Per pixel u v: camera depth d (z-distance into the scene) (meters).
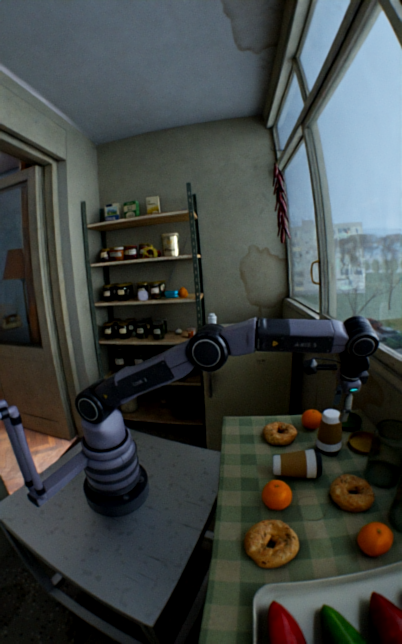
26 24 0.738
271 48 1.022
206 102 1.572
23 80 1.102
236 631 0.164
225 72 1.249
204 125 1.847
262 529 0.314
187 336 1.861
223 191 1.873
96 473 0.550
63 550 0.424
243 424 0.673
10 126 1.107
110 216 1.938
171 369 0.490
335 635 0.110
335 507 0.338
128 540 0.468
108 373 2.035
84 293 1.833
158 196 1.996
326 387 0.949
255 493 0.422
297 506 0.366
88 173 1.946
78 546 0.441
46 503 0.573
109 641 0.424
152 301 1.769
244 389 1.394
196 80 1.326
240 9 0.782
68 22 0.788
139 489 0.605
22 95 1.160
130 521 0.529
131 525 0.516
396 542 0.219
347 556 0.234
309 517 0.334
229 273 1.926
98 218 2.103
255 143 1.772
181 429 1.874
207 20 0.858
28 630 0.408
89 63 1.088
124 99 1.470
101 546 0.447
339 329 0.376
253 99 1.528
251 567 0.264
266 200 1.803
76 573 0.365
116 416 0.630
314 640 0.122
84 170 1.884
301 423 0.628
